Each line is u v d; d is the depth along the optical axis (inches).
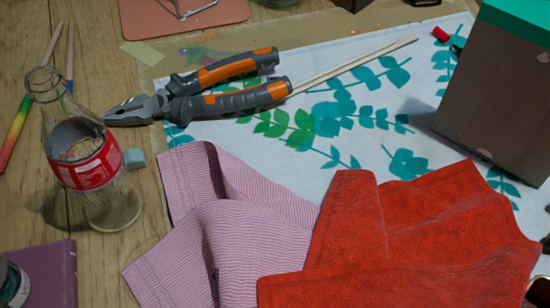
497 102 17.12
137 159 18.68
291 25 23.49
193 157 18.94
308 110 20.67
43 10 23.92
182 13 23.71
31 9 23.95
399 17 23.87
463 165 18.99
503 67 16.03
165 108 19.87
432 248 17.01
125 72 21.80
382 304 14.80
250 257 15.59
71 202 18.29
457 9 24.23
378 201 17.33
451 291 15.27
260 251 15.73
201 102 19.68
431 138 19.96
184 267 16.78
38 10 23.92
